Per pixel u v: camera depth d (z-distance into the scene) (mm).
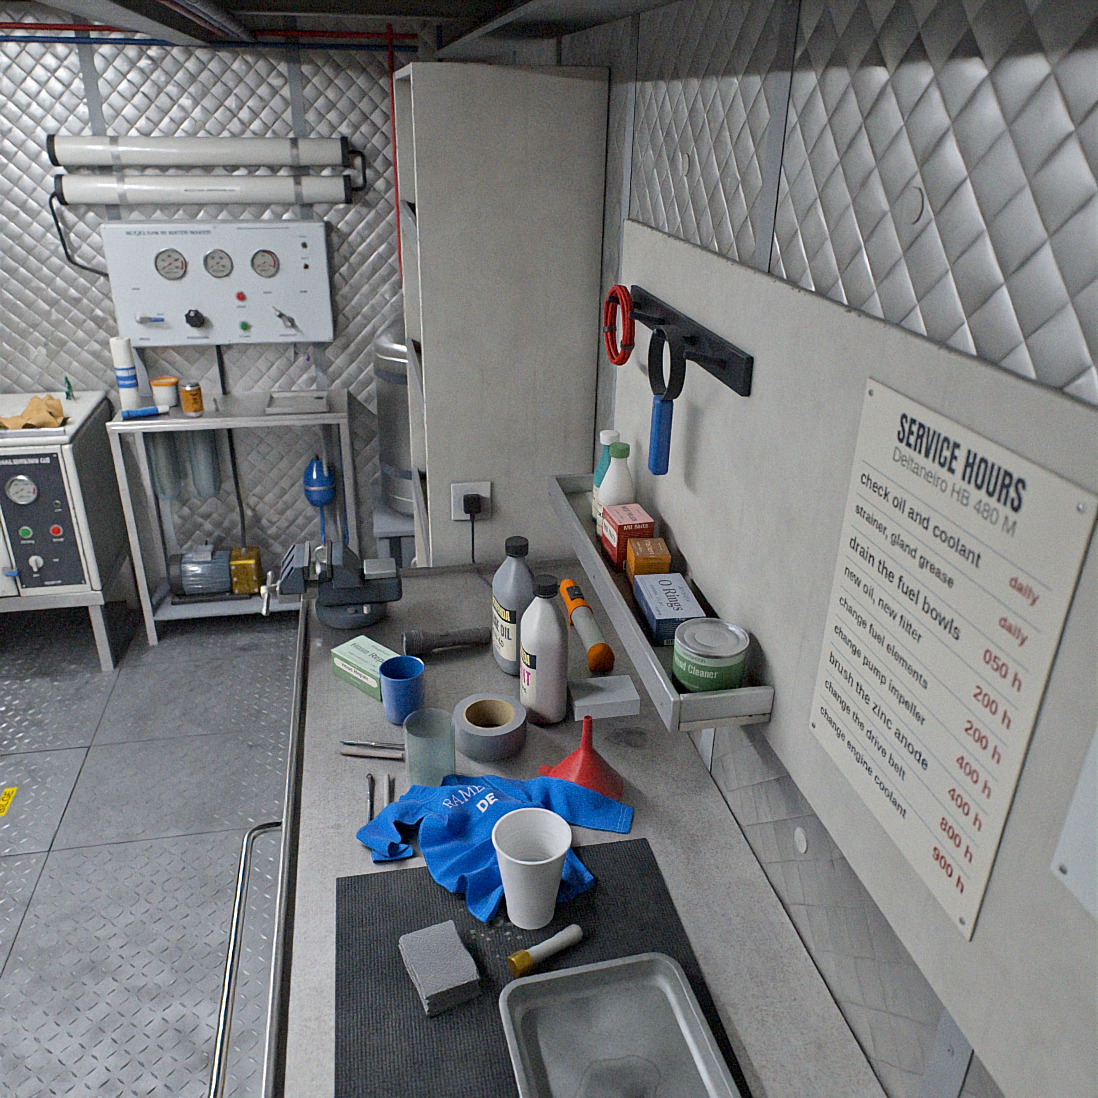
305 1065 974
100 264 3134
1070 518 626
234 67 2965
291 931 1131
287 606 3414
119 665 3247
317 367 3415
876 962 960
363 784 1377
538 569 2022
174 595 3436
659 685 1144
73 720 2957
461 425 1908
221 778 2714
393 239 3277
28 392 3264
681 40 1323
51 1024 1986
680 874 1224
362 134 3116
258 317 3188
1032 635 670
